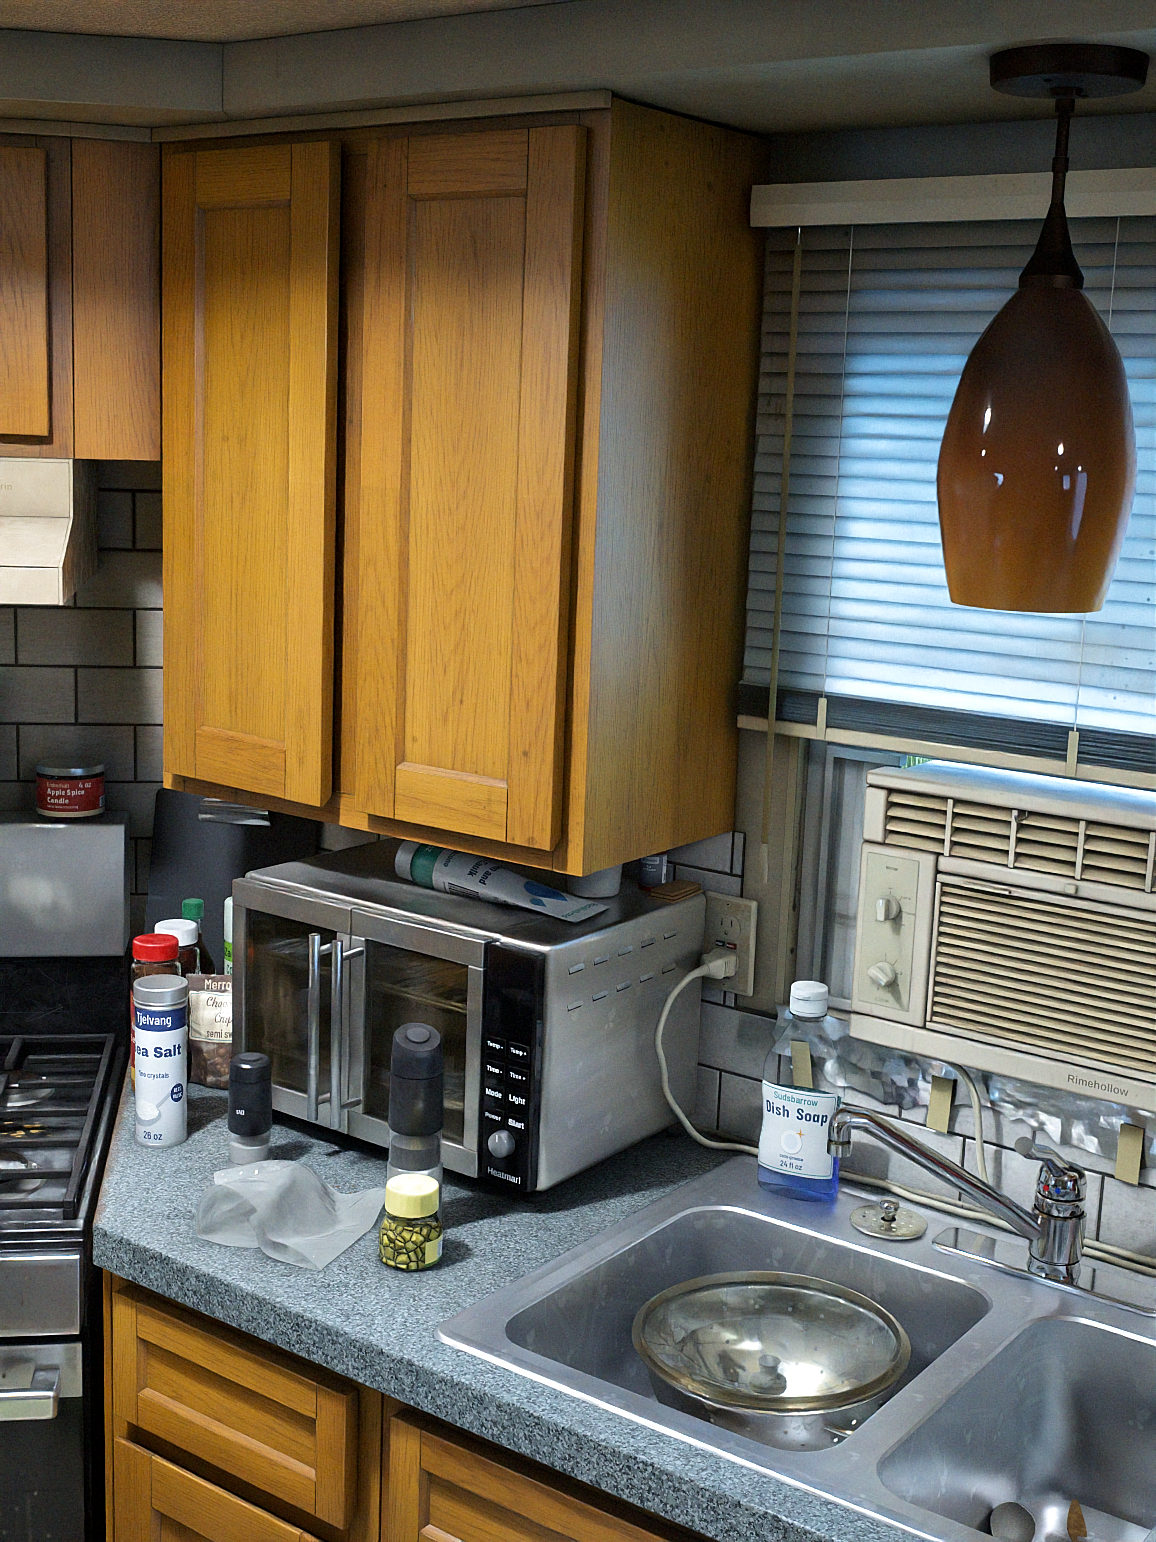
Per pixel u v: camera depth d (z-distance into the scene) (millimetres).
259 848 2528
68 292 2136
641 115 1816
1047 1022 1881
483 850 1979
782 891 2124
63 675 2508
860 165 1957
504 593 1902
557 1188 2040
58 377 2151
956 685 1927
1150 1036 1819
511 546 1889
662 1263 1958
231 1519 1856
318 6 1771
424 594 1965
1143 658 1807
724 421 2014
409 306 1923
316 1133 2169
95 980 2489
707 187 1926
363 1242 1891
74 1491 2006
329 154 1942
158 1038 2087
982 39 1484
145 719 2535
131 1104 2236
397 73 1836
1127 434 1536
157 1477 1918
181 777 2245
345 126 1948
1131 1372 1753
